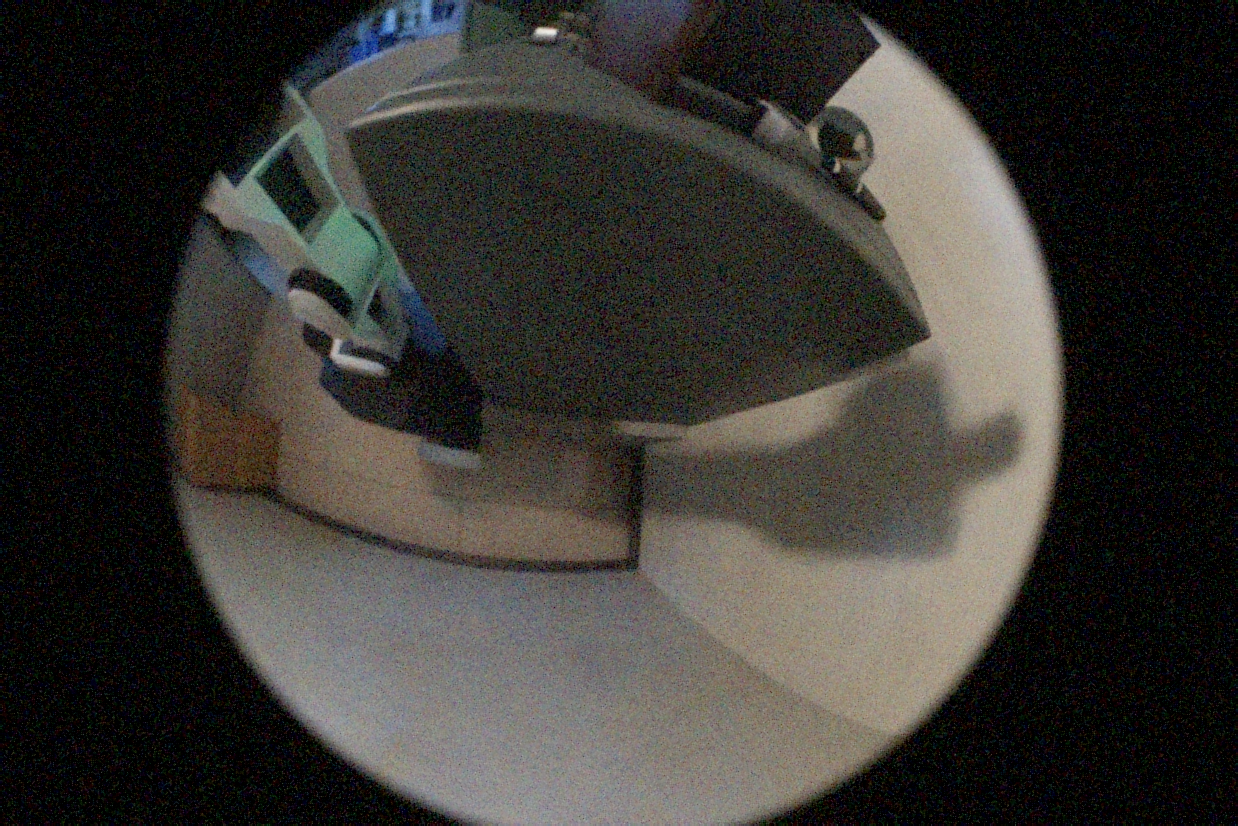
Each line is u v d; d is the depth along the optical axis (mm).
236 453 287
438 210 83
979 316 78
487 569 665
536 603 516
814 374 246
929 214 108
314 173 124
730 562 409
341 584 301
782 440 356
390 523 684
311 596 199
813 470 292
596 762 103
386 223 82
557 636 390
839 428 262
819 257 97
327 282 230
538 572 708
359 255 274
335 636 154
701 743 123
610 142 63
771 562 321
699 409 437
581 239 108
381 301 464
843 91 130
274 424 530
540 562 783
